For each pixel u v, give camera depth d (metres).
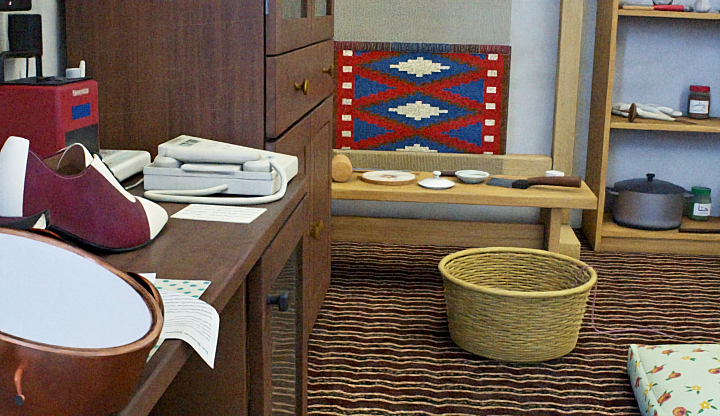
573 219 3.216
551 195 2.334
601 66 2.909
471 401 1.797
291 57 1.575
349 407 1.763
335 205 3.296
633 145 3.133
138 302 0.630
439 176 2.562
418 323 2.236
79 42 1.451
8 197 0.839
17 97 1.067
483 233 2.494
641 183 2.959
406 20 3.117
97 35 1.445
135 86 1.458
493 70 2.945
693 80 3.060
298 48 1.698
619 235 2.902
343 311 2.314
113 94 1.465
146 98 1.461
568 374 1.934
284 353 1.454
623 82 3.087
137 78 1.455
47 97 1.060
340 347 2.071
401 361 1.996
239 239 1.012
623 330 2.198
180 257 0.937
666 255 2.883
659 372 1.729
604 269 2.719
